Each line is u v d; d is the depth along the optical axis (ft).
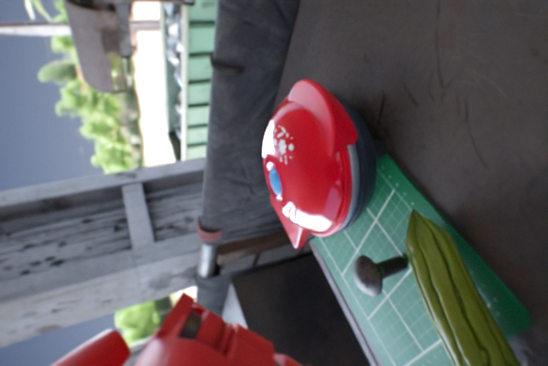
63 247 4.346
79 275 3.845
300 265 3.133
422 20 0.767
